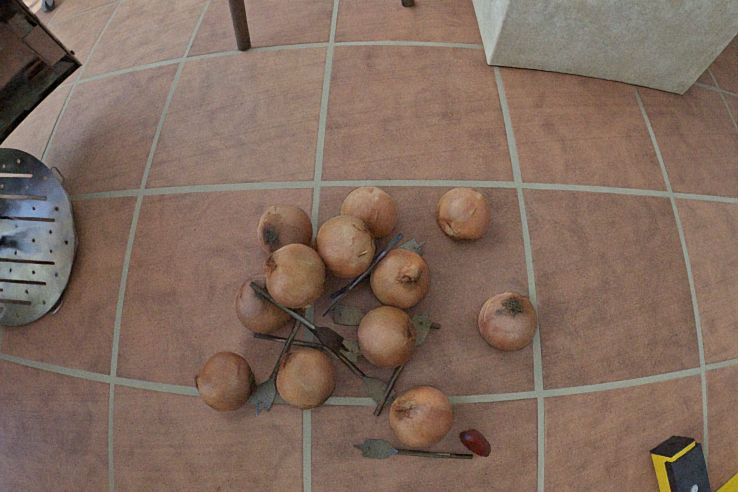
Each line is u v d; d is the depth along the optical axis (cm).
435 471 43.2
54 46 44.5
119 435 43.2
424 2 69.4
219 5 70.3
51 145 59.4
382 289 44.4
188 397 45.6
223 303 49.9
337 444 44.2
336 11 68.5
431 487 42.5
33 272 50.8
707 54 51.0
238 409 45.4
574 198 55.1
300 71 62.8
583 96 62.0
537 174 56.4
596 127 59.8
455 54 64.3
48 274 47.0
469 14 68.4
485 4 60.4
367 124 59.0
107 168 57.1
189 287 50.5
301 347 48.2
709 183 56.9
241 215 53.9
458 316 49.6
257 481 42.4
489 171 56.5
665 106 62.4
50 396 44.3
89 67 66.2
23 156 43.2
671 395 45.4
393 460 43.6
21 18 33.9
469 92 61.4
